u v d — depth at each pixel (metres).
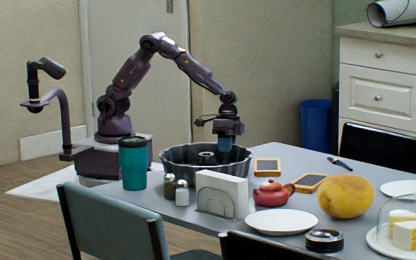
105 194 3.061
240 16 5.601
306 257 2.604
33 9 5.878
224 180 3.063
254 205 3.197
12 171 5.855
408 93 5.028
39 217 5.139
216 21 5.506
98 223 3.100
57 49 6.034
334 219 3.070
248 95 5.767
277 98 5.910
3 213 5.202
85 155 3.662
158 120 5.846
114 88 3.673
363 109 5.235
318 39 6.006
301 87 6.009
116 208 2.992
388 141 3.639
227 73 5.636
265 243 2.685
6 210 5.243
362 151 3.722
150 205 3.212
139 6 5.725
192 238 4.838
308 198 3.250
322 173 3.486
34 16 5.892
